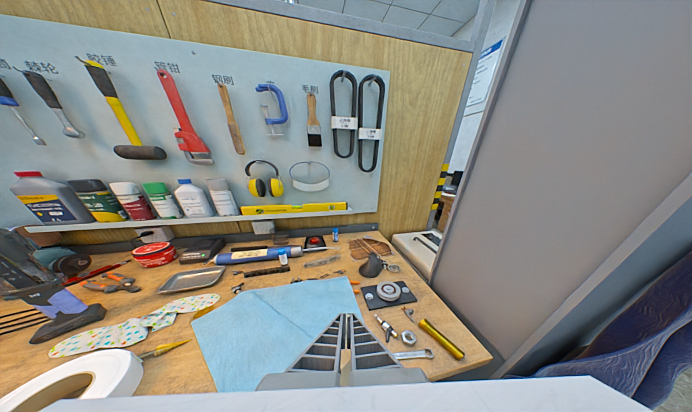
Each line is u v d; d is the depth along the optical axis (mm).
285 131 655
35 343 370
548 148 291
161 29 486
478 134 396
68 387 293
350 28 575
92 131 536
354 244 830
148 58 492
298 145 688
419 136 805
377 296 510
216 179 625
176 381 316
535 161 309
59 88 481
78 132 504
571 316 291
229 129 582
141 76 506
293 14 530
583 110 250
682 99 184
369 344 80
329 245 817
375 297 506
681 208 187
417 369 59
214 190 629
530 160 316
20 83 462
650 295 301
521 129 325
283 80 583
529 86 308
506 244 371
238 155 657
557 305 299
